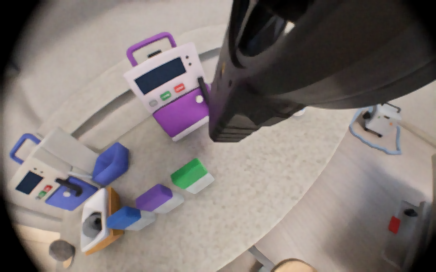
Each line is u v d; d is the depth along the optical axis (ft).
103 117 1.093
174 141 0.956
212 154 0.804
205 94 0.842
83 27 0.532
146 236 0.499
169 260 0.407
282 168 0.623
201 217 0.541
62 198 0.500
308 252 1.797
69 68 0.626
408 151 2.085
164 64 0.593
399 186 1.720
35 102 0.497
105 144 1.254
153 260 0.407
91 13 0.507
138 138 1.175
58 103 0.680
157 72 0.596
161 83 0.647
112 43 0.780
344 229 1.819
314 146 0.654
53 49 0.444
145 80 0.580
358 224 1.743
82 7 0.428
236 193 0.593
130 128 1.390
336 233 1.839
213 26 1.131
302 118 0.831
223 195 0.601
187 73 0.708
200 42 1.178
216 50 1.486
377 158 2.508
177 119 0.860
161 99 0.705
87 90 0.764
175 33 1.082
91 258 0.386
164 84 0.663
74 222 0.576
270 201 0.525
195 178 0.535
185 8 0.955
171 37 0.657
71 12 0.392
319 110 0.844
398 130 2.285
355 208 2.003
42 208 0.794
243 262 2.008
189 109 0.874
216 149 0.826
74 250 0.406
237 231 0.465
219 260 0.390
